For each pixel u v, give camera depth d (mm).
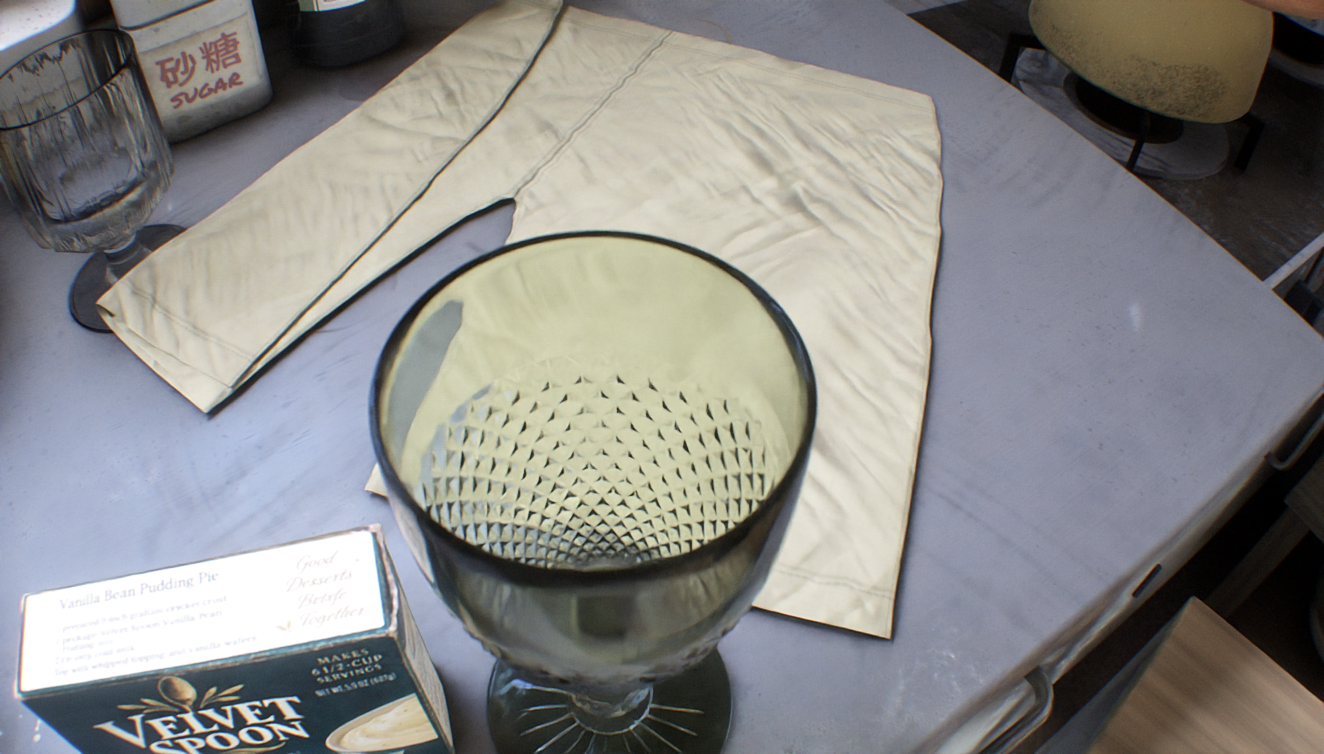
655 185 460
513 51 540
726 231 439
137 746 224
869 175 474
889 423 369
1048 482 357
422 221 440
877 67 552
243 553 229
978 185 478
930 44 576
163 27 437
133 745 223
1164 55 508
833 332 396
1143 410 382
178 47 450
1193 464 364
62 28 400
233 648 210
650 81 523
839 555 330
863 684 303
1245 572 1005
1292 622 1087
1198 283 438
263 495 343
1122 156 578
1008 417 378
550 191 455
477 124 490
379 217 438
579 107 504
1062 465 363
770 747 289
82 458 350
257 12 565
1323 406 1128
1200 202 558
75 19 408
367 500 344
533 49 542
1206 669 456
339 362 387
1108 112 604
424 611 316
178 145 491
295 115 507
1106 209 473
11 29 394
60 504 334
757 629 316
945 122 516
